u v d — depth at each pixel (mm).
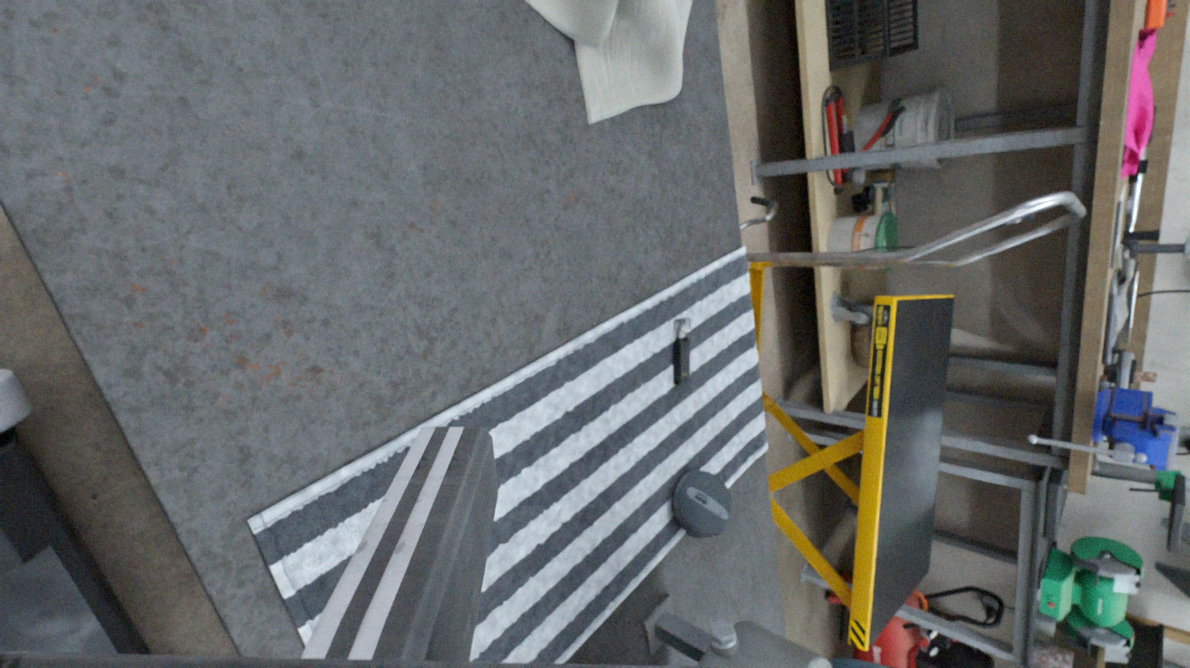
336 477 355
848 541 2916
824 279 1908
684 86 577
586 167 489
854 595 1158
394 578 83
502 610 462
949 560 2662
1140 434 1353
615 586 564
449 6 385
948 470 1899
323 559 354
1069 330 1490
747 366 711
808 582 2581
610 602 561
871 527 1128
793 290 2203
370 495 372
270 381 326
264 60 310
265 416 326
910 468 1251
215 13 292
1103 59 1266
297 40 320
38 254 254
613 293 529
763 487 785
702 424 652
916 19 1821
